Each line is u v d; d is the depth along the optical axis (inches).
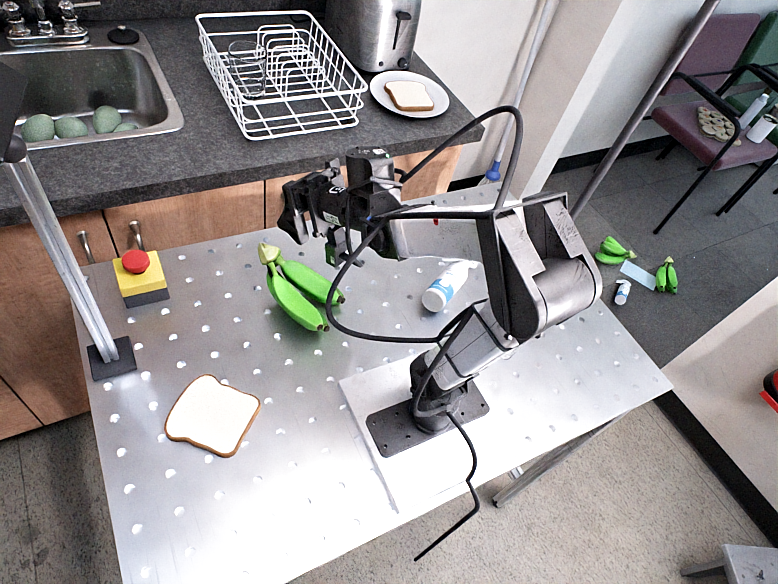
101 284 33.41
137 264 31.16
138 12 48.23
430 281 39.09
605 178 111.90
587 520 64.34
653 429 74.53
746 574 53.92
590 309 40.54
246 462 28.32
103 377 29.43
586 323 39.54
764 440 64.62
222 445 28.12
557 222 18.91
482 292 39.43
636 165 117.60
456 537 60.06
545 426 33.33
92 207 35.30
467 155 90.66
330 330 34.65
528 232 20.00
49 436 58.23
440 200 45.13
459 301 38.42
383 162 25.94
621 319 86.81
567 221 19.12
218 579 24.73
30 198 19.94
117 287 33.50
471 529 60.94
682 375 72.40
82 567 51.37
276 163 40.00
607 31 68.04
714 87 101.73
